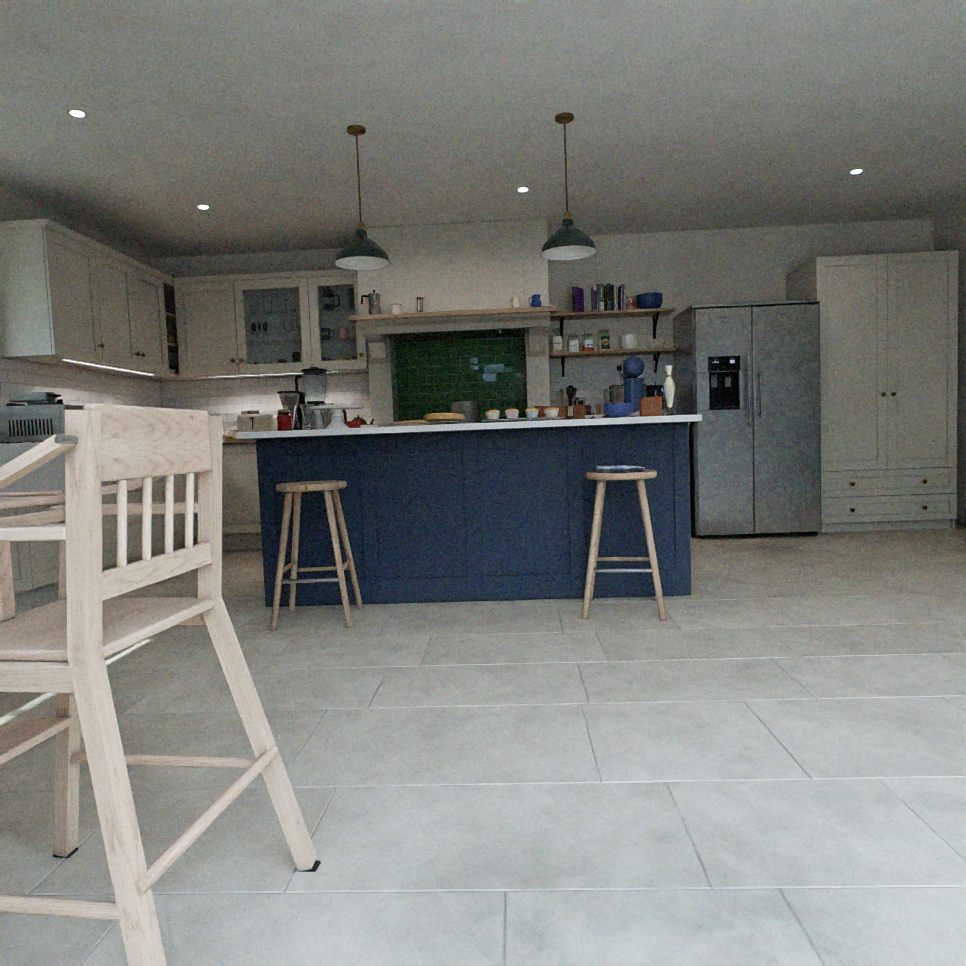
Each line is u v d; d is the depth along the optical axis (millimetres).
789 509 5250
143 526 1098
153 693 2429
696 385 5221
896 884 1276
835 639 2742
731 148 4163
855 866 1333
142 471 1073
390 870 1376
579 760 1809
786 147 4180
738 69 3248
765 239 5830
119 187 4408
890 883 1280
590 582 3182
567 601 3533
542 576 3582
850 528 5430
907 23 2925
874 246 5796
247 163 4111
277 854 1445
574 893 1287
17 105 3326
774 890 1274
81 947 1195
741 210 5360
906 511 5367
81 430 942
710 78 3322
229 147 3882
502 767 1786
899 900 1234
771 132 3959
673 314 5903
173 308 6061
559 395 5979
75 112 3410
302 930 1216
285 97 3347
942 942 1131
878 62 3233
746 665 2483
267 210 4946
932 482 5344
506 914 1239
